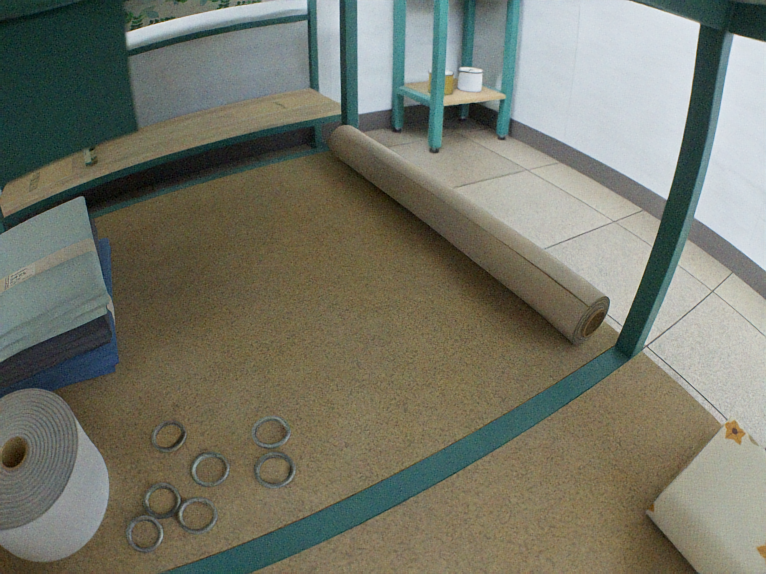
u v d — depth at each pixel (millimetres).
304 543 527
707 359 1022
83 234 734
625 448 622
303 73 1801
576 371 743
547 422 667
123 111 287
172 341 789
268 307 861
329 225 1080
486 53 2030
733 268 1316
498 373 743
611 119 1595
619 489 570
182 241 1034
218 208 1149
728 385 949
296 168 1323
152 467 596
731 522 431
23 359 605
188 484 581
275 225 1081
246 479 594
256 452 628
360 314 849
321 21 1697
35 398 548
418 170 1082
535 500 570
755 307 1181
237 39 1574
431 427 665
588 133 1722
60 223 774
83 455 509
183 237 1048
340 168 1320
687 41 1139
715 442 534
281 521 549
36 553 430
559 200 1630
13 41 206
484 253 891
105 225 1105
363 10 1750
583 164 1801
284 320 835
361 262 969
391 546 527
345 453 631
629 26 1322
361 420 674
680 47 1177
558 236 1440
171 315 841
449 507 568
